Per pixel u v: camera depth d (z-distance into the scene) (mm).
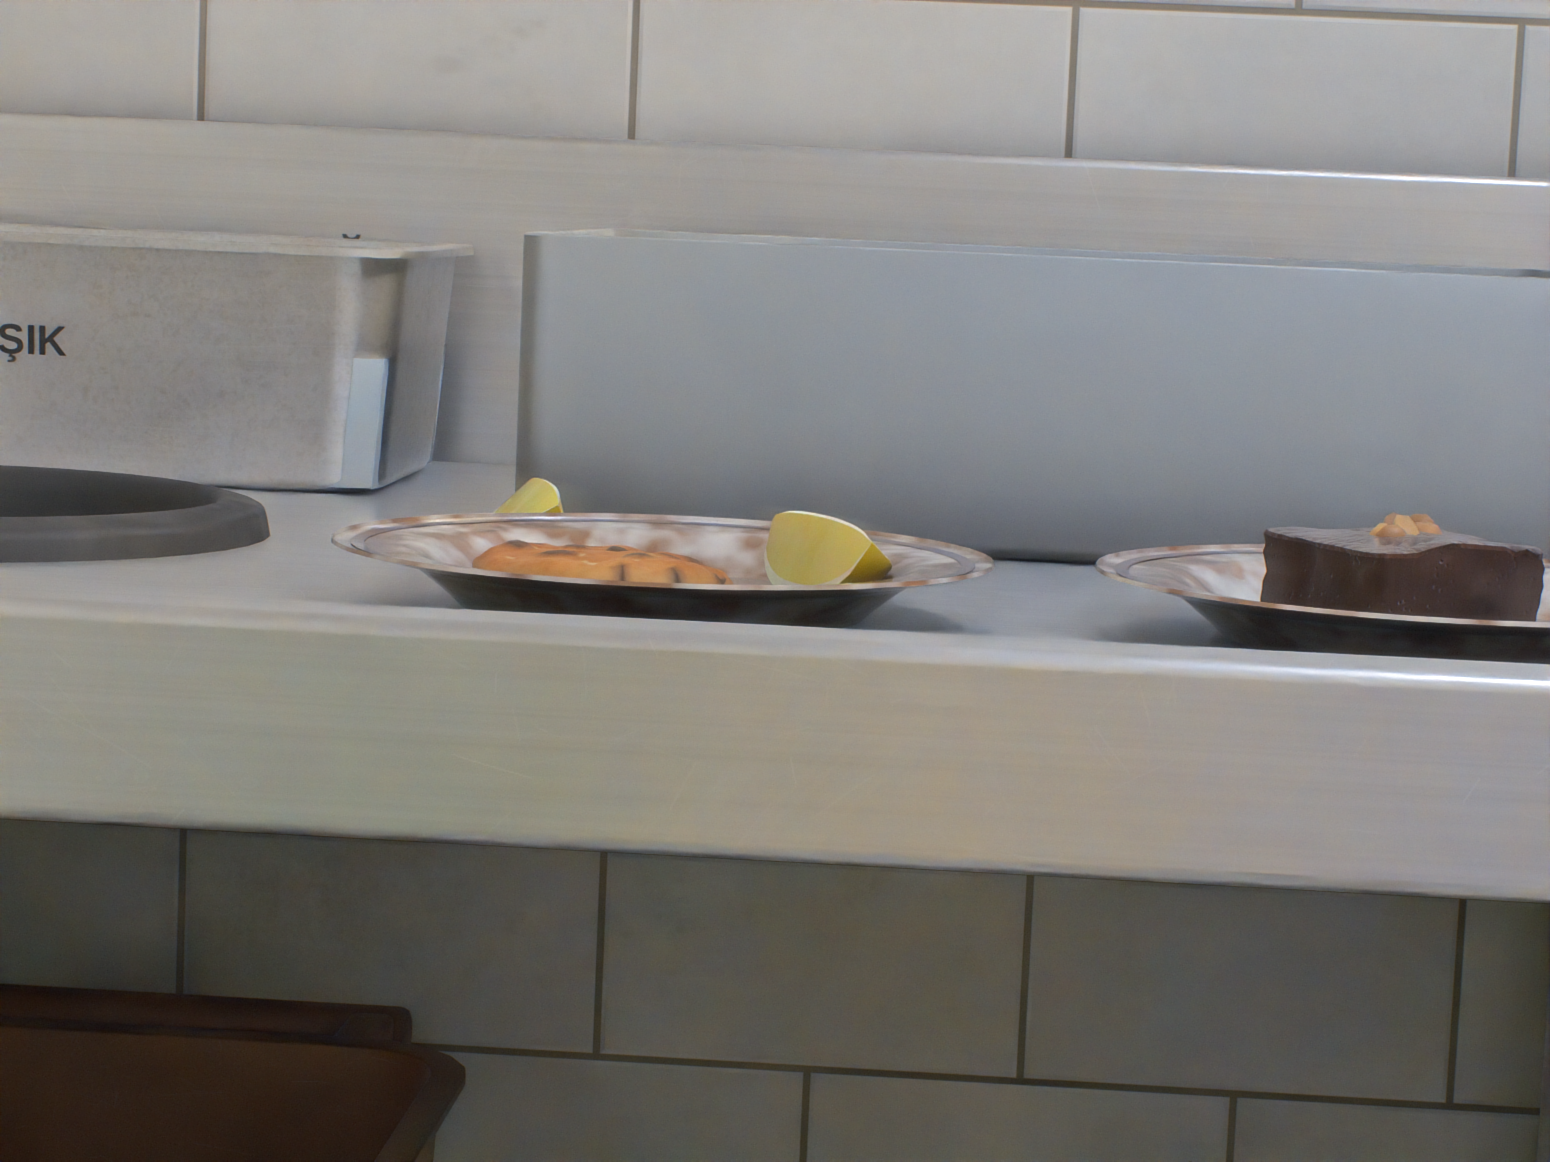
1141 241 1528
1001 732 870
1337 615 935
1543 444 1205
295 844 1604
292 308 1355
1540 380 1202
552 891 1599
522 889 1600
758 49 1551
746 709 873
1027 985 1590
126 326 1360
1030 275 1209
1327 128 1539
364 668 878
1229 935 1582
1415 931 1576
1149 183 1525
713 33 1551
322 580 1072
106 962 1616
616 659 874
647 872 1595
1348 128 1538
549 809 879
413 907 1604
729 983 1599
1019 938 1588
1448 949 1576
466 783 880
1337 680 863
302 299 1354
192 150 1549
